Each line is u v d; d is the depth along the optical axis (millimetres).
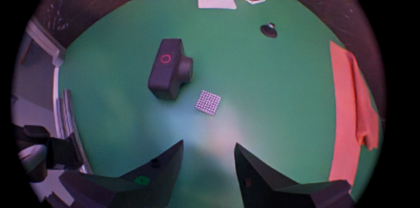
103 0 275
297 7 339
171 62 182
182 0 323
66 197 320
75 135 186
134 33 280
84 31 312
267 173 56
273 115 209
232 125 206
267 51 254
